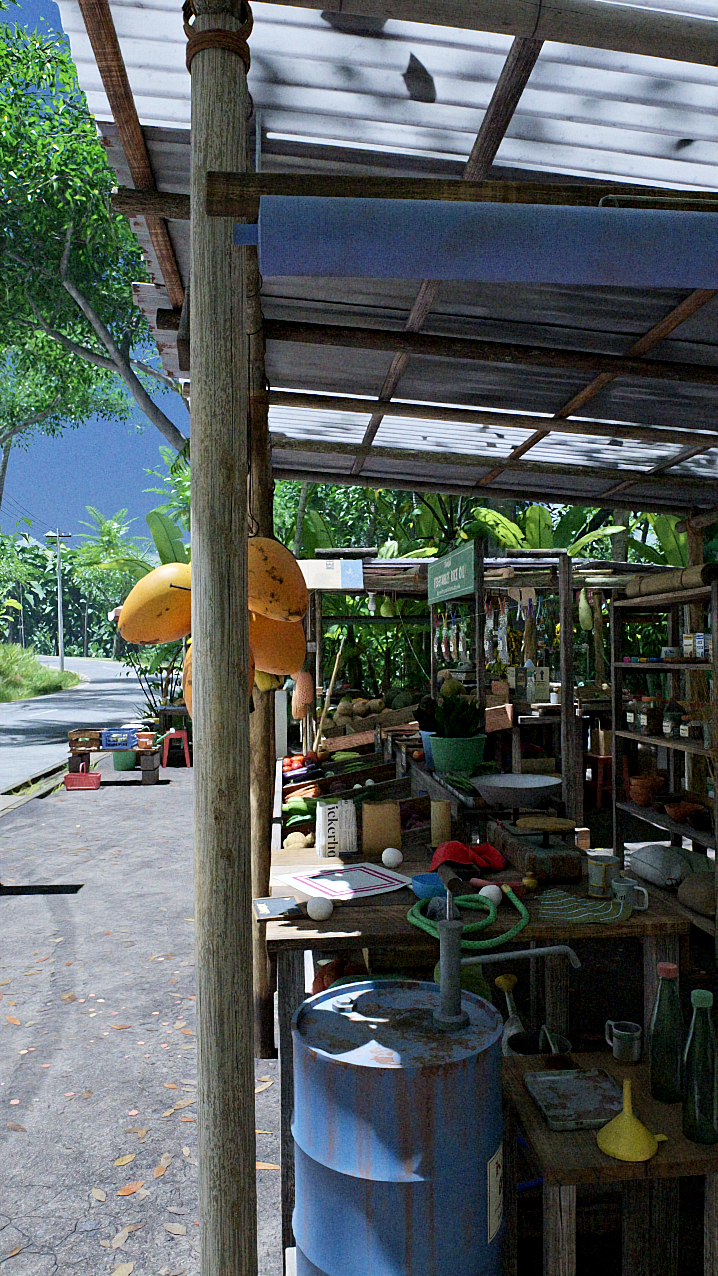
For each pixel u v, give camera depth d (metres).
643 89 1.504
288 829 2.901
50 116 14.245
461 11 1.240
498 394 3.255
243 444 1.200
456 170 1.795
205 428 1.177
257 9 1.377
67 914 4.569
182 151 1.796
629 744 8.009
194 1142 2.390
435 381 3.160
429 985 1.563
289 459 4.581
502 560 6.262
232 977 1.169
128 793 8.672
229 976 1.168
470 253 1.068
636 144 1.663
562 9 1.242
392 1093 1.244
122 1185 2.188
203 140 1.183
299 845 2.548
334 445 4.005
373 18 1.386
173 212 1.892
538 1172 1.802
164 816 7.399
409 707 6.622
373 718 6.599
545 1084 1.496
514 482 4.750
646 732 4.506
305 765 4.316
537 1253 1.916
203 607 1.176
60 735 14.492
